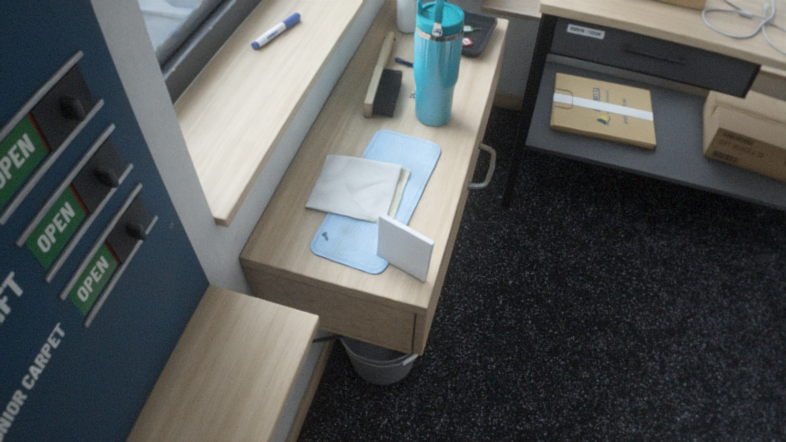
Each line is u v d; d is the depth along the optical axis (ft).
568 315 5.874
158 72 1.999
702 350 5.550
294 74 3.410
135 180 1.956
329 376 5.466
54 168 1.540
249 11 3.846
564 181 7.102
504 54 7.381
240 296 2.687
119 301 2.006
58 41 1.433
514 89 7.762
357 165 3.444
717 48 4.385
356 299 3.021
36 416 1.629
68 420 1.802
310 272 3.007
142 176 1.993
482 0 7.006
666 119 6.333
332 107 3.861
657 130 6.207
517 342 5.686
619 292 6.042
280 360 2.475
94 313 1.842
